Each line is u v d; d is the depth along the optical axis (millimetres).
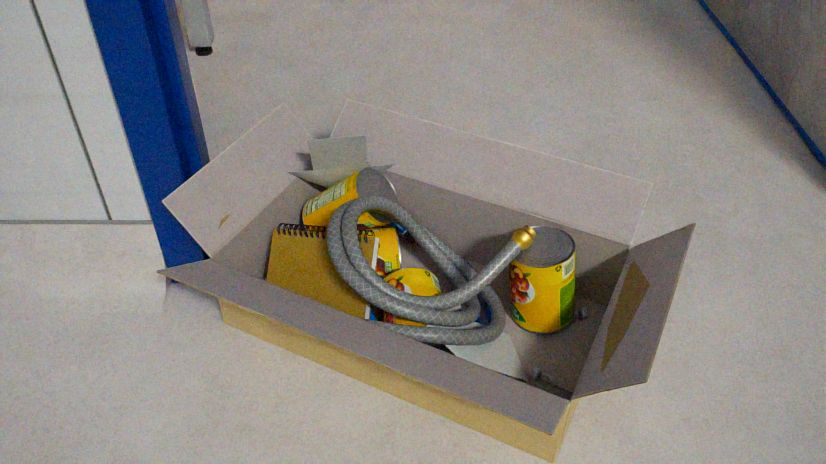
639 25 1472
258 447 723
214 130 1163
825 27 1084
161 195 803
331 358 783
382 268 842
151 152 764
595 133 1165
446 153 891
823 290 898
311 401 766
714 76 1312
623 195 820
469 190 868
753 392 779
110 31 671
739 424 748
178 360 806
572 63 1346
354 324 692
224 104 1225
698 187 1058
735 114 1213
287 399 768
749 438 736
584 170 840
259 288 725
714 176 1079
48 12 660
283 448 723
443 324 737
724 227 989
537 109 1220
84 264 871
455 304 760
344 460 713
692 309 872
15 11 659
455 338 720
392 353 645
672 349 824
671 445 729
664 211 1014
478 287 764
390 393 770
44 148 762
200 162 806
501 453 720
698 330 846
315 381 786
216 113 1203
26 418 747
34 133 749
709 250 953
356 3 1544
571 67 1334
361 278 729
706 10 1510
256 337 833
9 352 813
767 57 1255
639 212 809
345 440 730
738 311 870
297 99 1239
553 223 832
